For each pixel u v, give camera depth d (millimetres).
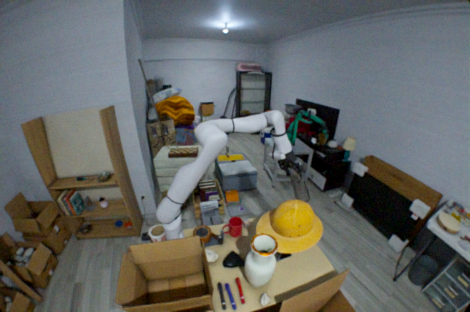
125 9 1173
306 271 735
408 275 1101
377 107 1887
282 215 702
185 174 605
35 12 809
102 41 1133
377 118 1911
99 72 1229
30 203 1282
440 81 1078
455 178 1029
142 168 1696
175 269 677
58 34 976
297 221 669
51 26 923
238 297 637
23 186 1288
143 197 1807
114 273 1266
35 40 913
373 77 1860
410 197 1413
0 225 891
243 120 648
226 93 4900
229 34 3463
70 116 1280
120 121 1452
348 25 2001
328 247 1583
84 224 1616
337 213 2036
